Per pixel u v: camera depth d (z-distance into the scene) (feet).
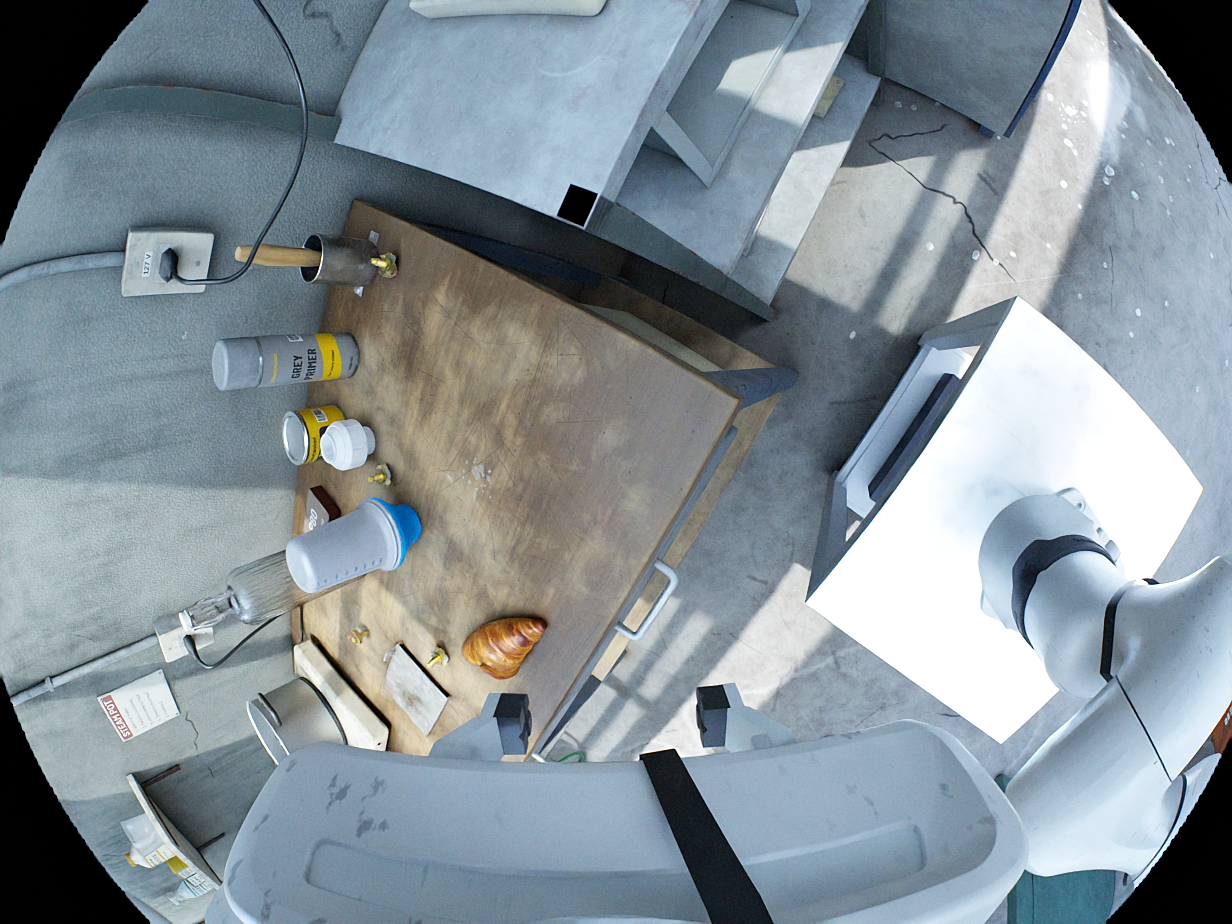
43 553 1.013
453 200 2.386
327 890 0.211
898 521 1.680
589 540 1.621
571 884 0.259
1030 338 1.337
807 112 1.900
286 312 1.904
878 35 2.119
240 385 1.514
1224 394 1.954
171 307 1.353
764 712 4.635
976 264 3.077
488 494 1.781
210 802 2.682
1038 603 1.040
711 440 1.373
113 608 1.519
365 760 0.360
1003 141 2.685
